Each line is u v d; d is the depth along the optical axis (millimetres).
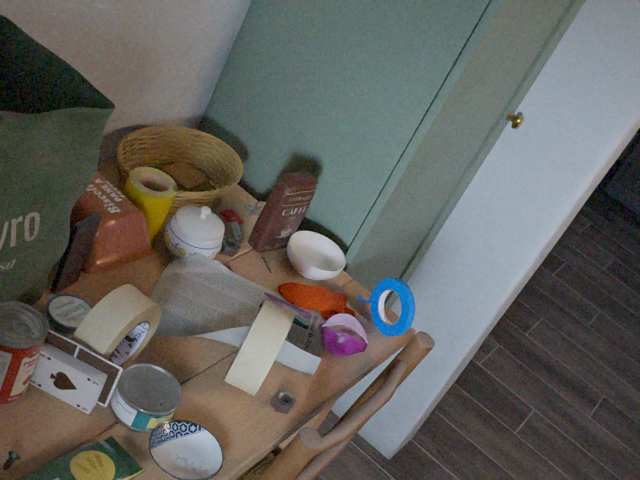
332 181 1709
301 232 1658
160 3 1481
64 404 1172
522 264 2113
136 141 1621
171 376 1237
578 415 3028
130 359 1253
